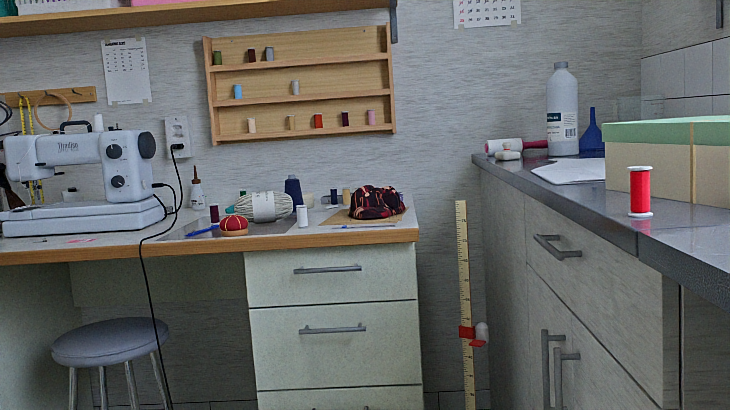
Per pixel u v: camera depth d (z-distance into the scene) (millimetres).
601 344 858
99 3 1790
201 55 2023
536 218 1213
